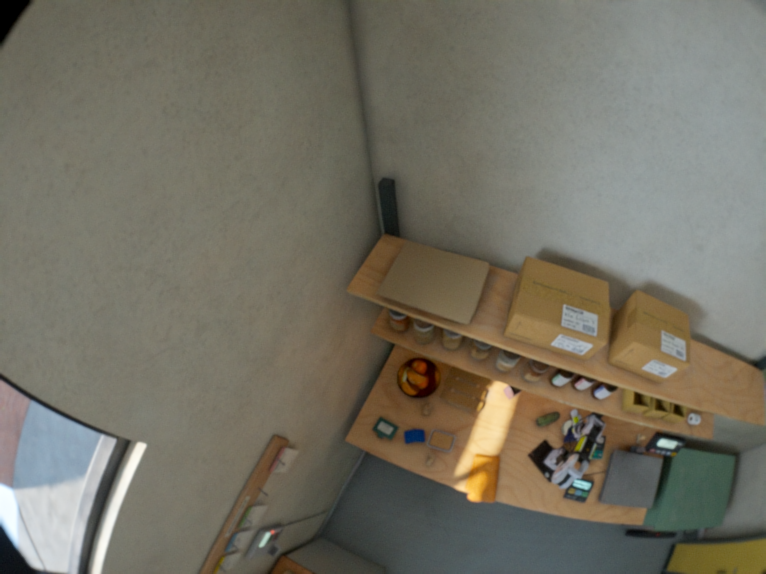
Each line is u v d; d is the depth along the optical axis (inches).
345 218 33.69
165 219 13.65
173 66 9.65
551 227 30.19
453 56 20.37
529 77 19.06
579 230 28.51
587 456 34.13
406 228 41.34
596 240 28.21
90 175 8.02
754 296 17.78
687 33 7.85
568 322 25.03
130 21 5.48
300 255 28.13
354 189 33.27
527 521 63.77
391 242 39.24
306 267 29.71
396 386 59.74
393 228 38.83
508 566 55.15
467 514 67.96
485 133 25.40
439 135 27.79
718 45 6.36
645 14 9.17
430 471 48.85
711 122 11.78
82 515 7.45
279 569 39.20
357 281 35.81
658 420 32.73
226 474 24.12
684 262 22.94
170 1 6.68
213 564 20.67
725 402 19.97
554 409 53.44
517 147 25.00
